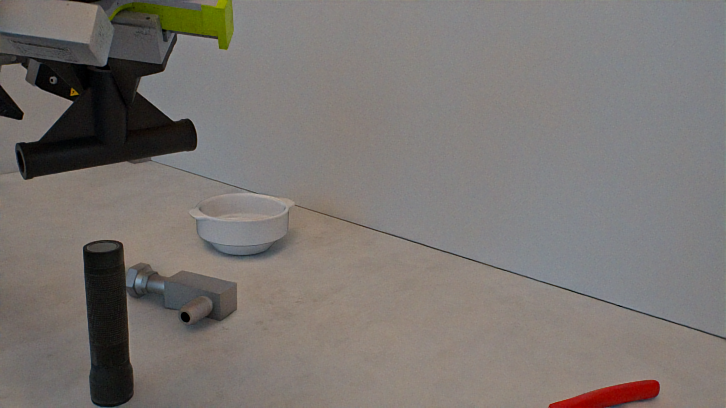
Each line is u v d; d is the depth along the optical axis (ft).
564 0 2.515
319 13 3.228
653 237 2.488
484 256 2.939
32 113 3.927
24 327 2.269
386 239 3.169
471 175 2.898
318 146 3.401
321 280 2.711
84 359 2.100
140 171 4.046
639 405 1.999
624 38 2.413
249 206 3.141
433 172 3.013
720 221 2.342
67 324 2.298
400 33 2.975
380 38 3.044
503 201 2.830
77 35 1.227
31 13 1.234
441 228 3.046
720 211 2.336
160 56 1.551
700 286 2.424
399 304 2.541
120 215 3.318
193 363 2.102
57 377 2.004
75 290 2.538
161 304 2.460
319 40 3.261
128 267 2.750
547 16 2.564
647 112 2.415
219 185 3.852
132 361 2.099
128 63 1.583
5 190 3.602
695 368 2.210
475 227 2.937
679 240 2.435
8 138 3.857
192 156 4.028
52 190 3.636
